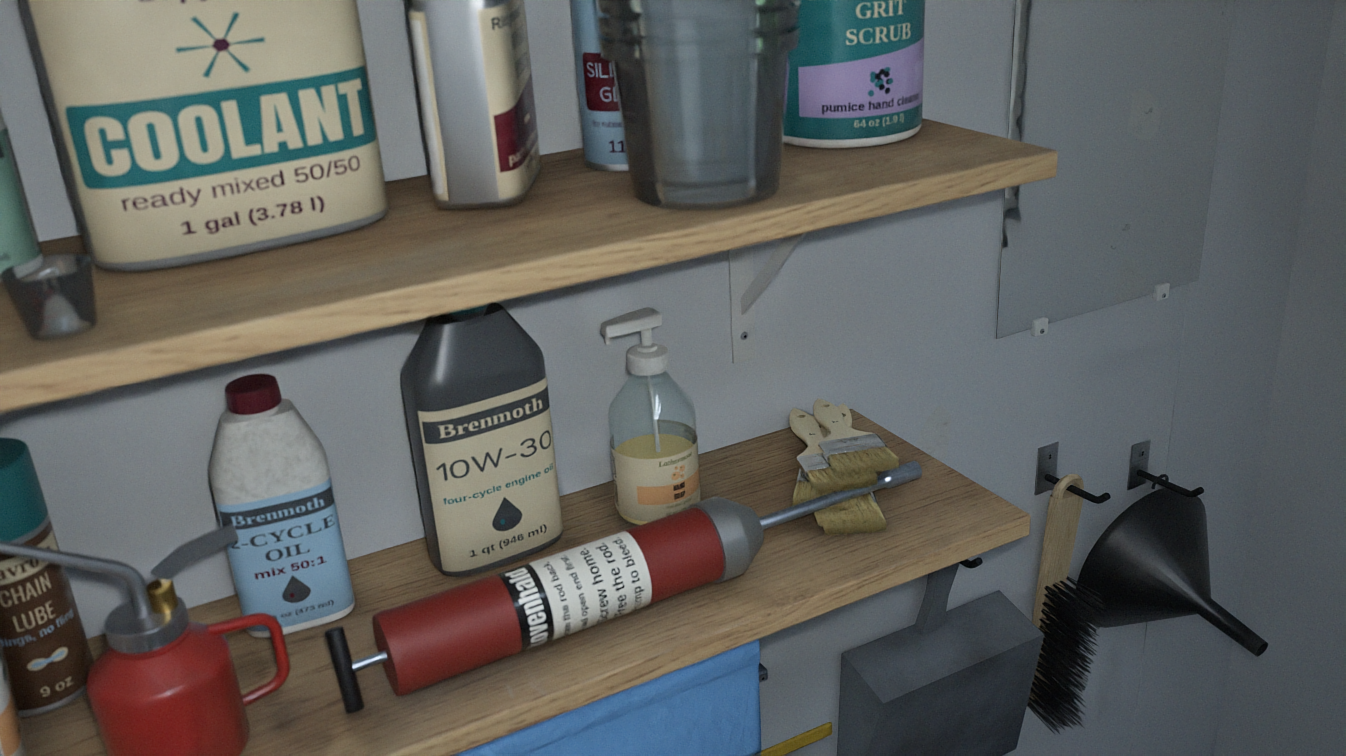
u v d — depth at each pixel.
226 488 0.826
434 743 0.769
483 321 0.884
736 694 1.007
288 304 0.644
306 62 0.713
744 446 1.116
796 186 0.805
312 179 0.736
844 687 1.290
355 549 0.976
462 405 0.883
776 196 0.785
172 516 0.895
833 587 0.897
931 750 1.344
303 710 0.801
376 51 0.852
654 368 0.951
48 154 0.776
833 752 1.343
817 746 1.326
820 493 0.968
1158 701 1.625
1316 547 1.507
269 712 0.801
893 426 1.217
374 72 0.856
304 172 0.732
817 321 1.125
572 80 0.929
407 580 0.939
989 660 1.293
